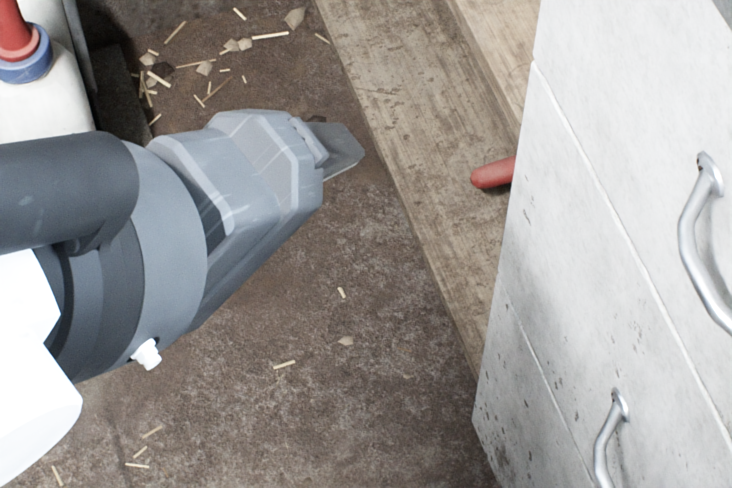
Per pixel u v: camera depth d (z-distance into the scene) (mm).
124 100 1533
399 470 1299
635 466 804
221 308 1396
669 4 581
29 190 390
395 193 1361
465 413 1331
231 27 1602
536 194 848
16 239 390
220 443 1314
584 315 822
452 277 1291
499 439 1135
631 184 687
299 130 560
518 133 924
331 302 1400
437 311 1394
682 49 582
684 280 654
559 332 883
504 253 959
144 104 1536
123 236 457
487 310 1271
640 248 700
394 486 1290
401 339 1376
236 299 1401
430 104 1403
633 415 783
